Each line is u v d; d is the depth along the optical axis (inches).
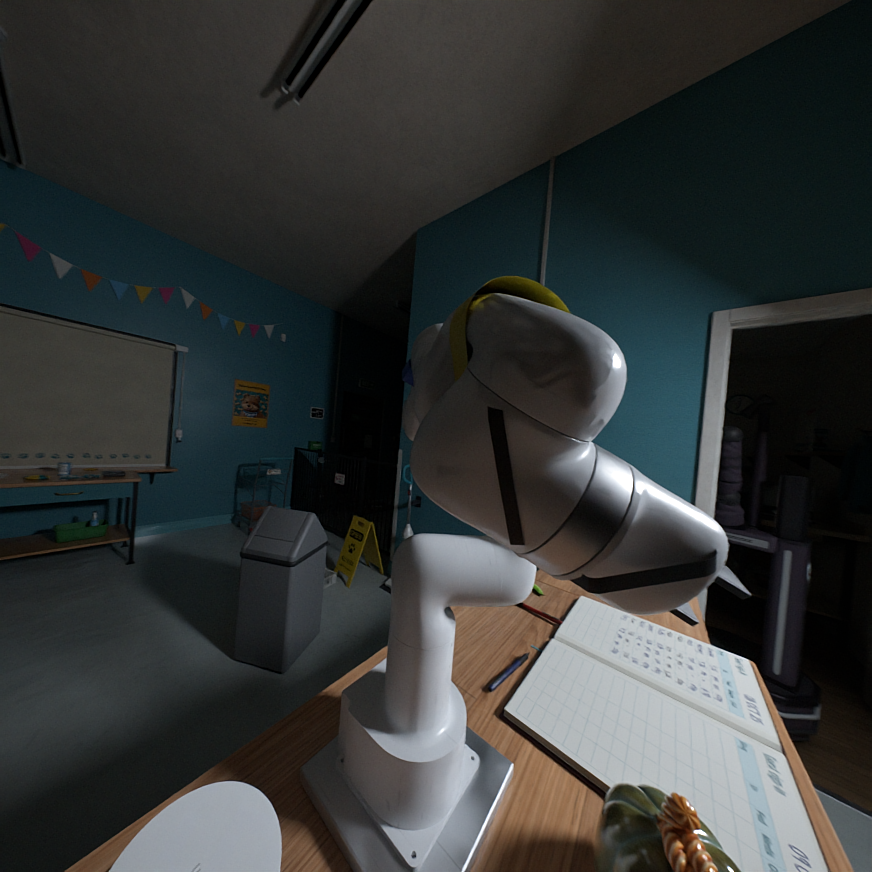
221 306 142.59
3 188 94.43
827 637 92.68
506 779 13.57
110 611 76.93
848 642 86.98
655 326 63.04
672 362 60.96
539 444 5.02
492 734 16.23
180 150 85.72
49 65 67.12
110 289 114.00
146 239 120.75
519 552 6.13
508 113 69.07
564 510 5.21
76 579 90.09
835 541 98.57
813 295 49.54
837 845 12.66
